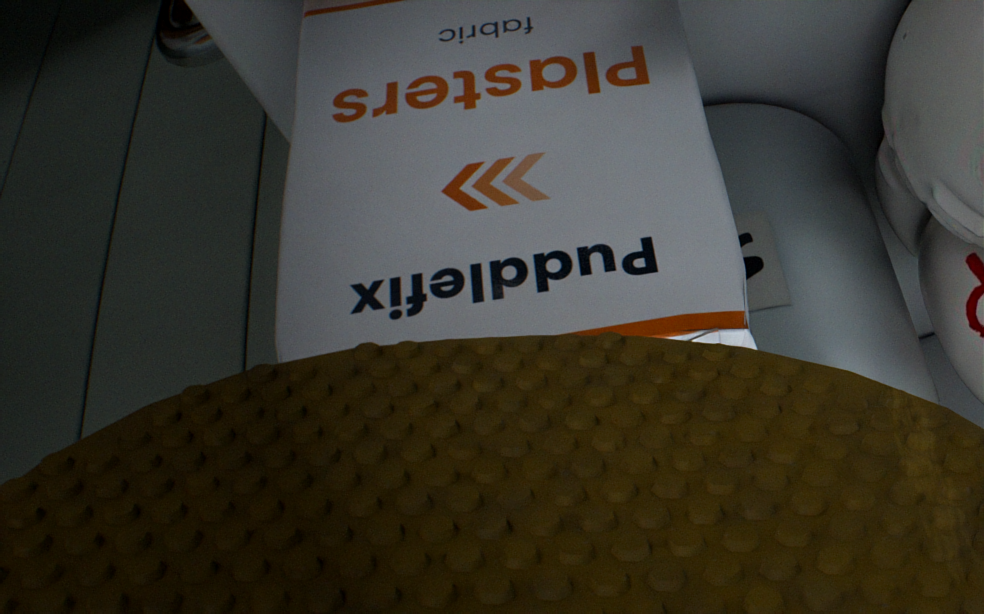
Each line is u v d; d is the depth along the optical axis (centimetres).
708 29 26.0
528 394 10.9
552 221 17.6
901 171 27.4
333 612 7.5
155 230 50.2
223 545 7.9
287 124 23.9
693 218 18.0
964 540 9.4
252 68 22.5
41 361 46.6
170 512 8.1
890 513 9.6
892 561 9.0
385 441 9.8
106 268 49.4
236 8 21.3
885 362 24.3
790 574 8.7
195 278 47.9
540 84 19.4
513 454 9.9
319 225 17.0
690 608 8.1
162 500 8.2
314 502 8.6
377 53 19.5
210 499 8.4
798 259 24.9
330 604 7.5
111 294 48.3
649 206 18.1
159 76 57.2
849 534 9.3
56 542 7.6
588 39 20.3
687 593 8.4
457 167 18.0
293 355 15.5
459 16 20.3
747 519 9.4
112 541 7.7
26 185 54.3
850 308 24.6
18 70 61.0
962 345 27.4
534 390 11.0
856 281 25.3
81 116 56.7
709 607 8.2
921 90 25.3
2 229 52.6
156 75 57.3
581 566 8.5
